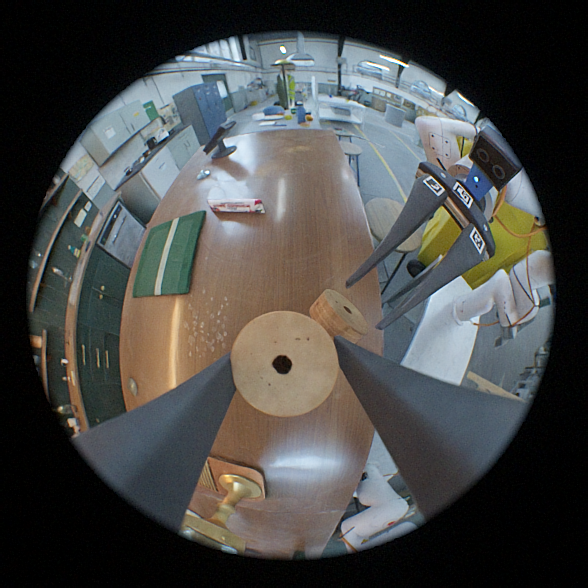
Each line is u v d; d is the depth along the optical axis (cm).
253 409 28.0
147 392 28.9
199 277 36.3
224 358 7.3
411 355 44.9
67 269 46.7
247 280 35.2
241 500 18.3
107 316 90.0
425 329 46.7
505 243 29.9
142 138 88.1
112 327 95.2
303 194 41.1
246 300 34.1
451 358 42.1
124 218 95.5
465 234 8.3
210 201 37.7
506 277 17.8
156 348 32.2
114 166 70.3
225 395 5.9
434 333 45.8
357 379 5.7
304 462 23.7
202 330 32.9
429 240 97.8
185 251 37.5
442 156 11.1
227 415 27.7
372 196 158.8
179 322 33.7
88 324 62.3
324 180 42.6
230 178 46.0
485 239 7.3
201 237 39.5
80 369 39.6
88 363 52.4
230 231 39.1
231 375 7.0
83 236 55.7
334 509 15.6
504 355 82.4
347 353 7.0
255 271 35.6
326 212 38.9
